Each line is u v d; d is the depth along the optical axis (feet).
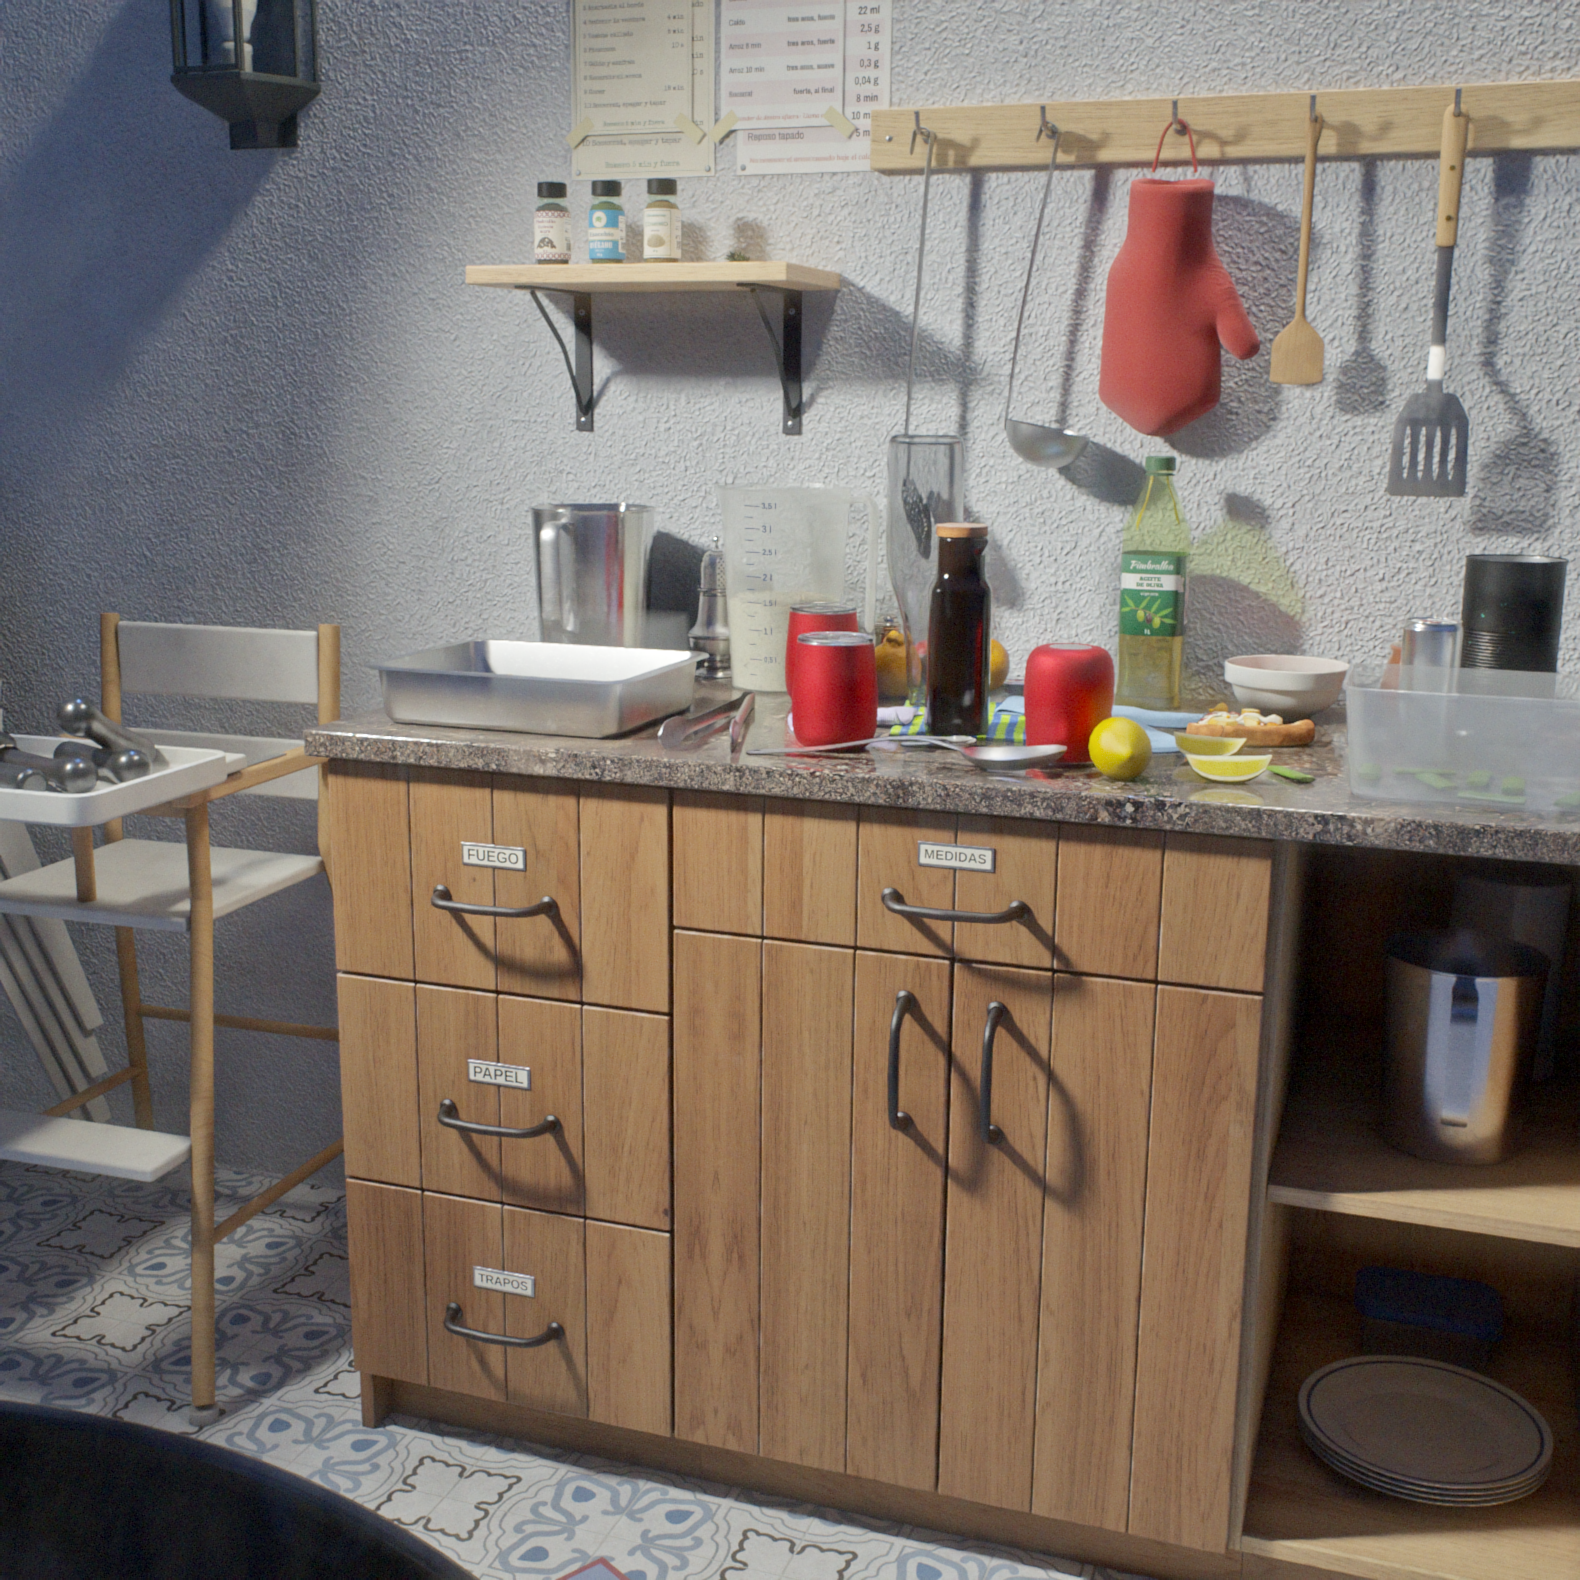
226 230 8.451
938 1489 6.501
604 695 6.285
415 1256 6.836
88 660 9.186
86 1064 9.301
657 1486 6.789
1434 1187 5.786
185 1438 2.013
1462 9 6.584
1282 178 6.893
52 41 8.569
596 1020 6.378
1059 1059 5.833
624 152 7.730
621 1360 6.616
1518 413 6.777
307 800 8.906
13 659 9.343
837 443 7.670
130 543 8.965
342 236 8.258
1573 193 6.578
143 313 8.687
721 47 7.495
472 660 7.240
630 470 8.007
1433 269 6.779
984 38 7.158
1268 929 5.535
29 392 8.994
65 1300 8.127
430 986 6.587
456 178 8.018
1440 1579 5.806
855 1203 6.176
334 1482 6.793
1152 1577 6.287
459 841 6.425
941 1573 6.304
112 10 8.430
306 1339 7.816
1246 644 7.267
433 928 6.530
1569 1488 6.281
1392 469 6.764
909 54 7.266
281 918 9.093
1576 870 6.978
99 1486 2.015
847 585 7.775
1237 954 5.576
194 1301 7.163
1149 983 5.698
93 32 8.486
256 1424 7.169
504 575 8.312
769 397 7.731
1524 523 6.842
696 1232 6.407
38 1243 8.667
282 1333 7.864
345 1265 8.480
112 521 8.976
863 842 5.916
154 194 8.543
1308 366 6.824
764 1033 6.168
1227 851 5.526
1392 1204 5.677
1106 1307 5.943
